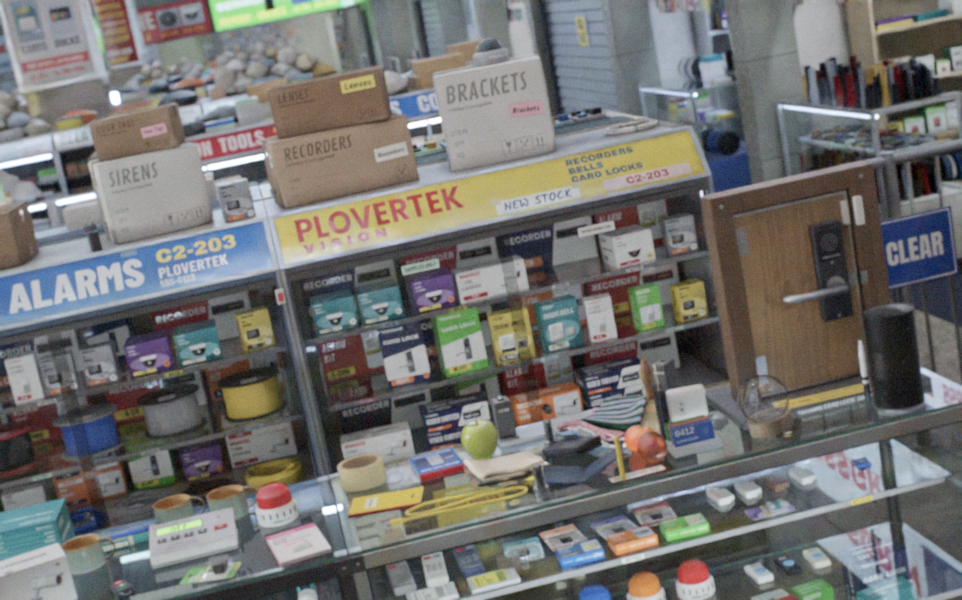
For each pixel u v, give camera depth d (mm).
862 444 2845
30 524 2911
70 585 2728
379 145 4284
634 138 4317
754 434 2884
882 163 5023
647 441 2838
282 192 4239
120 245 4167
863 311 2906
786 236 3004
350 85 4236
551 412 4270
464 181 4236
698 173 4260
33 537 2910
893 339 2841
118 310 4023
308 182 4246
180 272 4073
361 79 4233
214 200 4854
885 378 2869
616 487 2770
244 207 4204
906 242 5084
